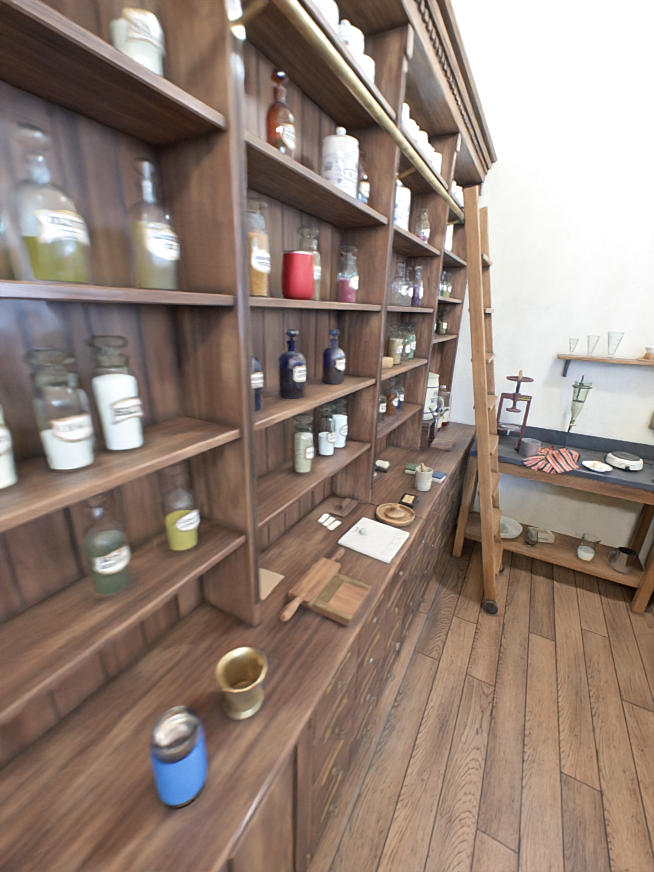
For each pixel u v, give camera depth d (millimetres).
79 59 456
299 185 897
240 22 581
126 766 688
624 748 1571
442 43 1270
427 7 1122
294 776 895
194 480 938
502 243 2475
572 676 1878
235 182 651
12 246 550
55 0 540
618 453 2282
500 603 2335
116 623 638
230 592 1000
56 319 618
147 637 922
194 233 721
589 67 2054
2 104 512
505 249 2476
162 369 814
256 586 961
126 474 586
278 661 902
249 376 778
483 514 2118
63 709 762
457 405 2914
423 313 2045
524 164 2305
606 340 2356
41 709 722
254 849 754
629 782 1457
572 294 2373
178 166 695
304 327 1272
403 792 1401
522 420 2721
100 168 633
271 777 682
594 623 2209
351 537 1378
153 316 771
